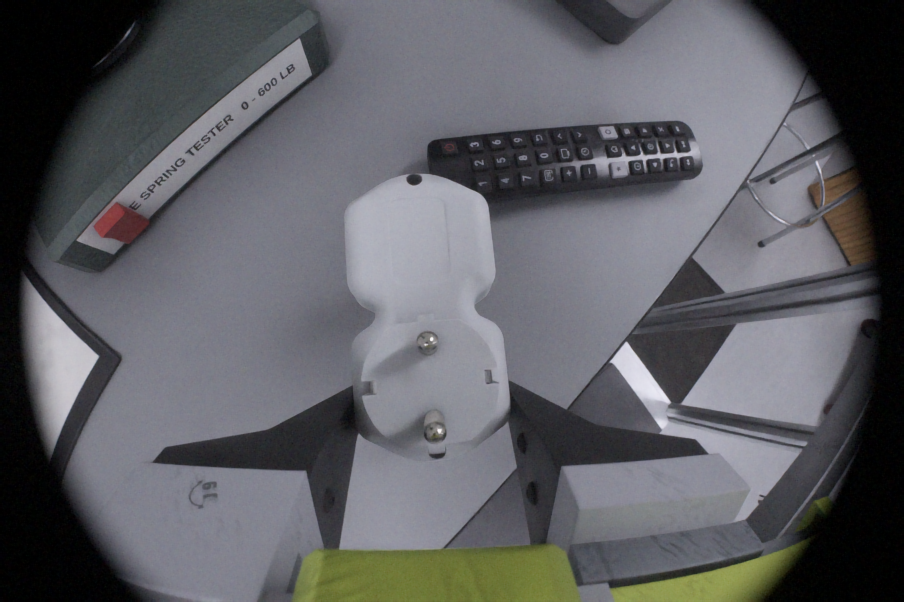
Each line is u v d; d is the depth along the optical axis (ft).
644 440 0.282
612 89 0.807
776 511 0.730
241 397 0.653
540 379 0.709
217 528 0.192
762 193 4.253
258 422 0.650
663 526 0.224
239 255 0.683
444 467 0.672
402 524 0.652
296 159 0.716
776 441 2.124
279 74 0.648
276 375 0.664
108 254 0.624
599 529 0.220
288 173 0.711
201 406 0.643
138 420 0.627
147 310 0.653
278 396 0.659
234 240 0.685
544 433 0.300
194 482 0.221
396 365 0.312
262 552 0.181
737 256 4.096
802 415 3.946
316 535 0.252
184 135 0.583
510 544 2.651
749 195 4.225
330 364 0.675
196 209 0.685
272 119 0.722
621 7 0.723
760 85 0.864
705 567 0.205
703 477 0.230
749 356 3.957
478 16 0.798
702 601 0.182
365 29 0.767
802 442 1.884
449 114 0.759
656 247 0.767
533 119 0.776
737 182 0.811
